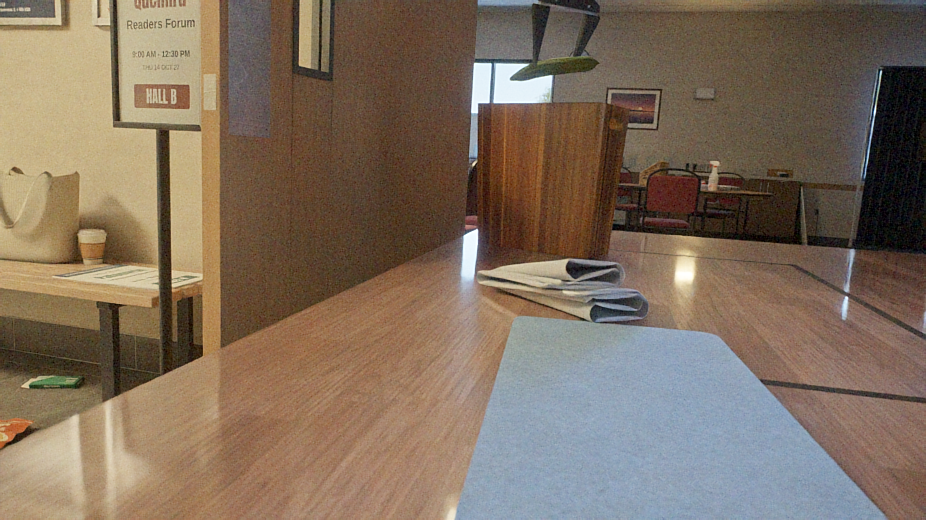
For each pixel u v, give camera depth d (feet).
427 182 5.985
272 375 1.793
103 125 7.992
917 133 28.028
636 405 1.694
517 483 1.246
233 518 1.092
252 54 3.781
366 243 5.155
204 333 3.873
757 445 1.485
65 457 1.267
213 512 1.106
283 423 1.482
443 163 6.241
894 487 1.338
